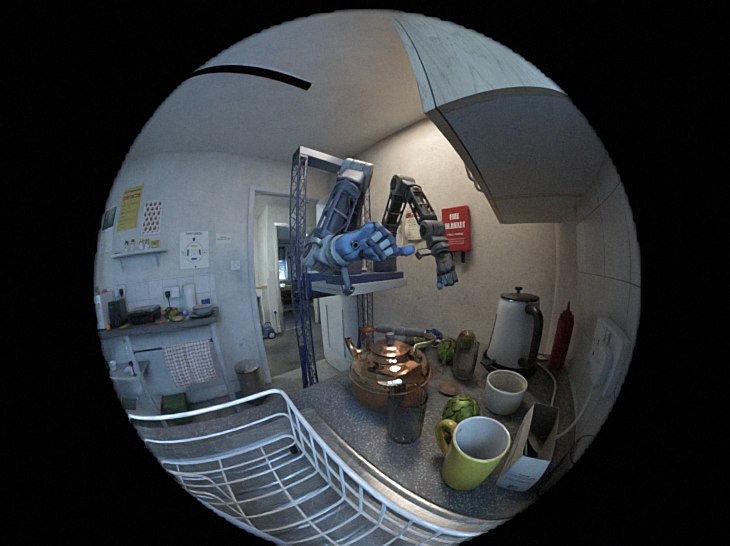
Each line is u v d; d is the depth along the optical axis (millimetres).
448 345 504
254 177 1425
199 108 523
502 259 879
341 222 429
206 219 1174
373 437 264
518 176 274
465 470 130
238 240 1409
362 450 235
